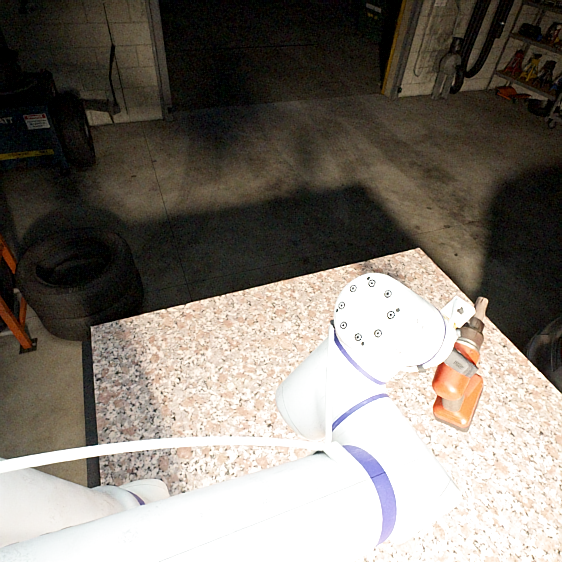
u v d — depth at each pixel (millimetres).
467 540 860
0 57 3201
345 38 7751
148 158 3837
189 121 4513
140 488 656
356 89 5598
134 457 952
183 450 970
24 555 208
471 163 4114
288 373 1146
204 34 7424
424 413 1075
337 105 5107
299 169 3825
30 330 2287
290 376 552
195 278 2669
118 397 1063
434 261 2926
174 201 3322
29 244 2834
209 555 244
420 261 1541
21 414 1920
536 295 2717
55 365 2128
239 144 4150
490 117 5090
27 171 3556
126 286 2198
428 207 3455
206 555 243
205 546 246
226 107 4869
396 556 832
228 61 6257
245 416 1043
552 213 3492
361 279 471
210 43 6983
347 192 3565
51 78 3672
